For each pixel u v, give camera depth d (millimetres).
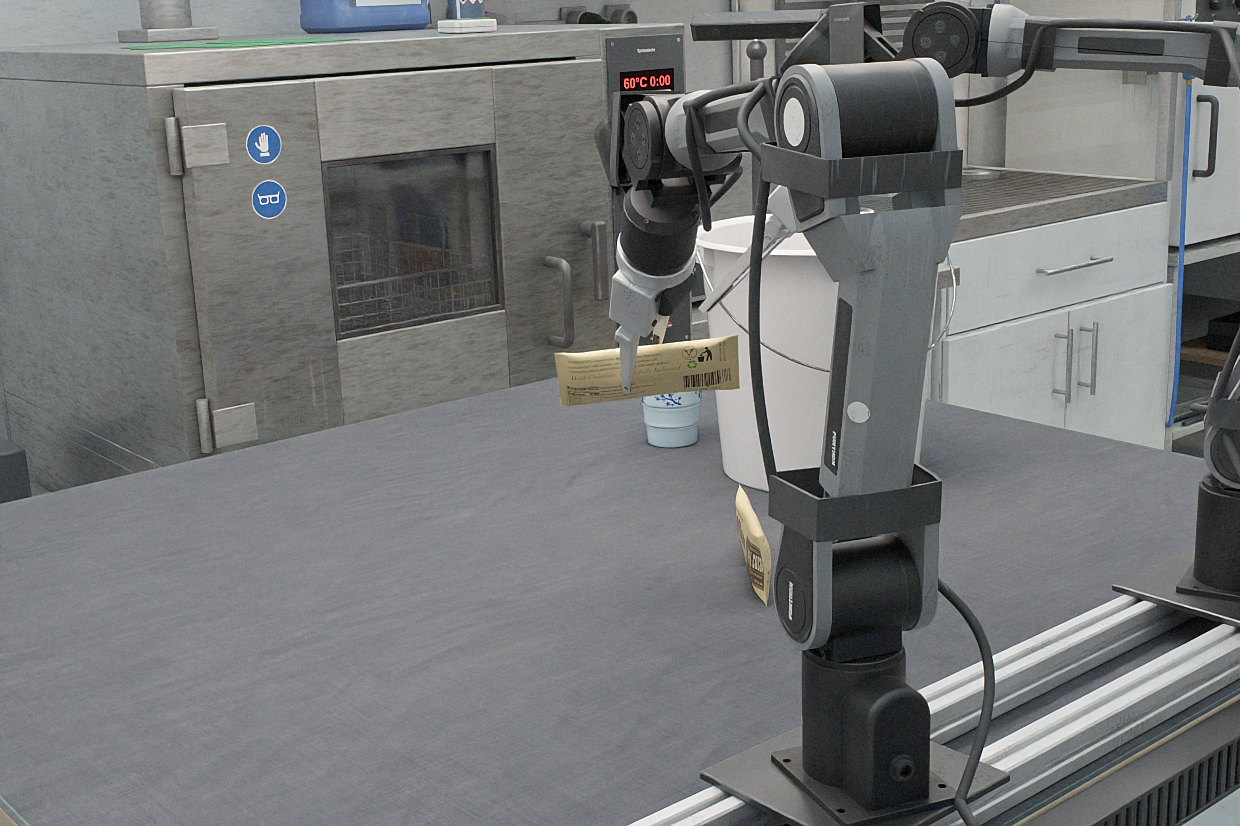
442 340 2249
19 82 2288
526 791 1065
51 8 2651
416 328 2218
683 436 1841
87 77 2089
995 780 982
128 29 2740
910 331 874
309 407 2132
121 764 1124
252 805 1060
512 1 3232
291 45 2065
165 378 2084
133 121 2002
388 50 2156
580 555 1505
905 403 893
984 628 1302
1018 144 4188
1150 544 1478
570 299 2317
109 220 2127
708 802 985
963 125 4162
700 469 1759
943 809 951
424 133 2169
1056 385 3571
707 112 1030
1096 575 1407
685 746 1119
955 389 3340
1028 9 4083
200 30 2541
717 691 1205
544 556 1506
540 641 1310
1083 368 3627
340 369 2152
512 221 2290
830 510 908
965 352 3339
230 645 1325
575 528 1581
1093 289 3623
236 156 2000
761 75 2070
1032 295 3479
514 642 1309
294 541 1574
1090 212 3568
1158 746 1104
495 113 2238
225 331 2034
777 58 3681
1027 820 1010
